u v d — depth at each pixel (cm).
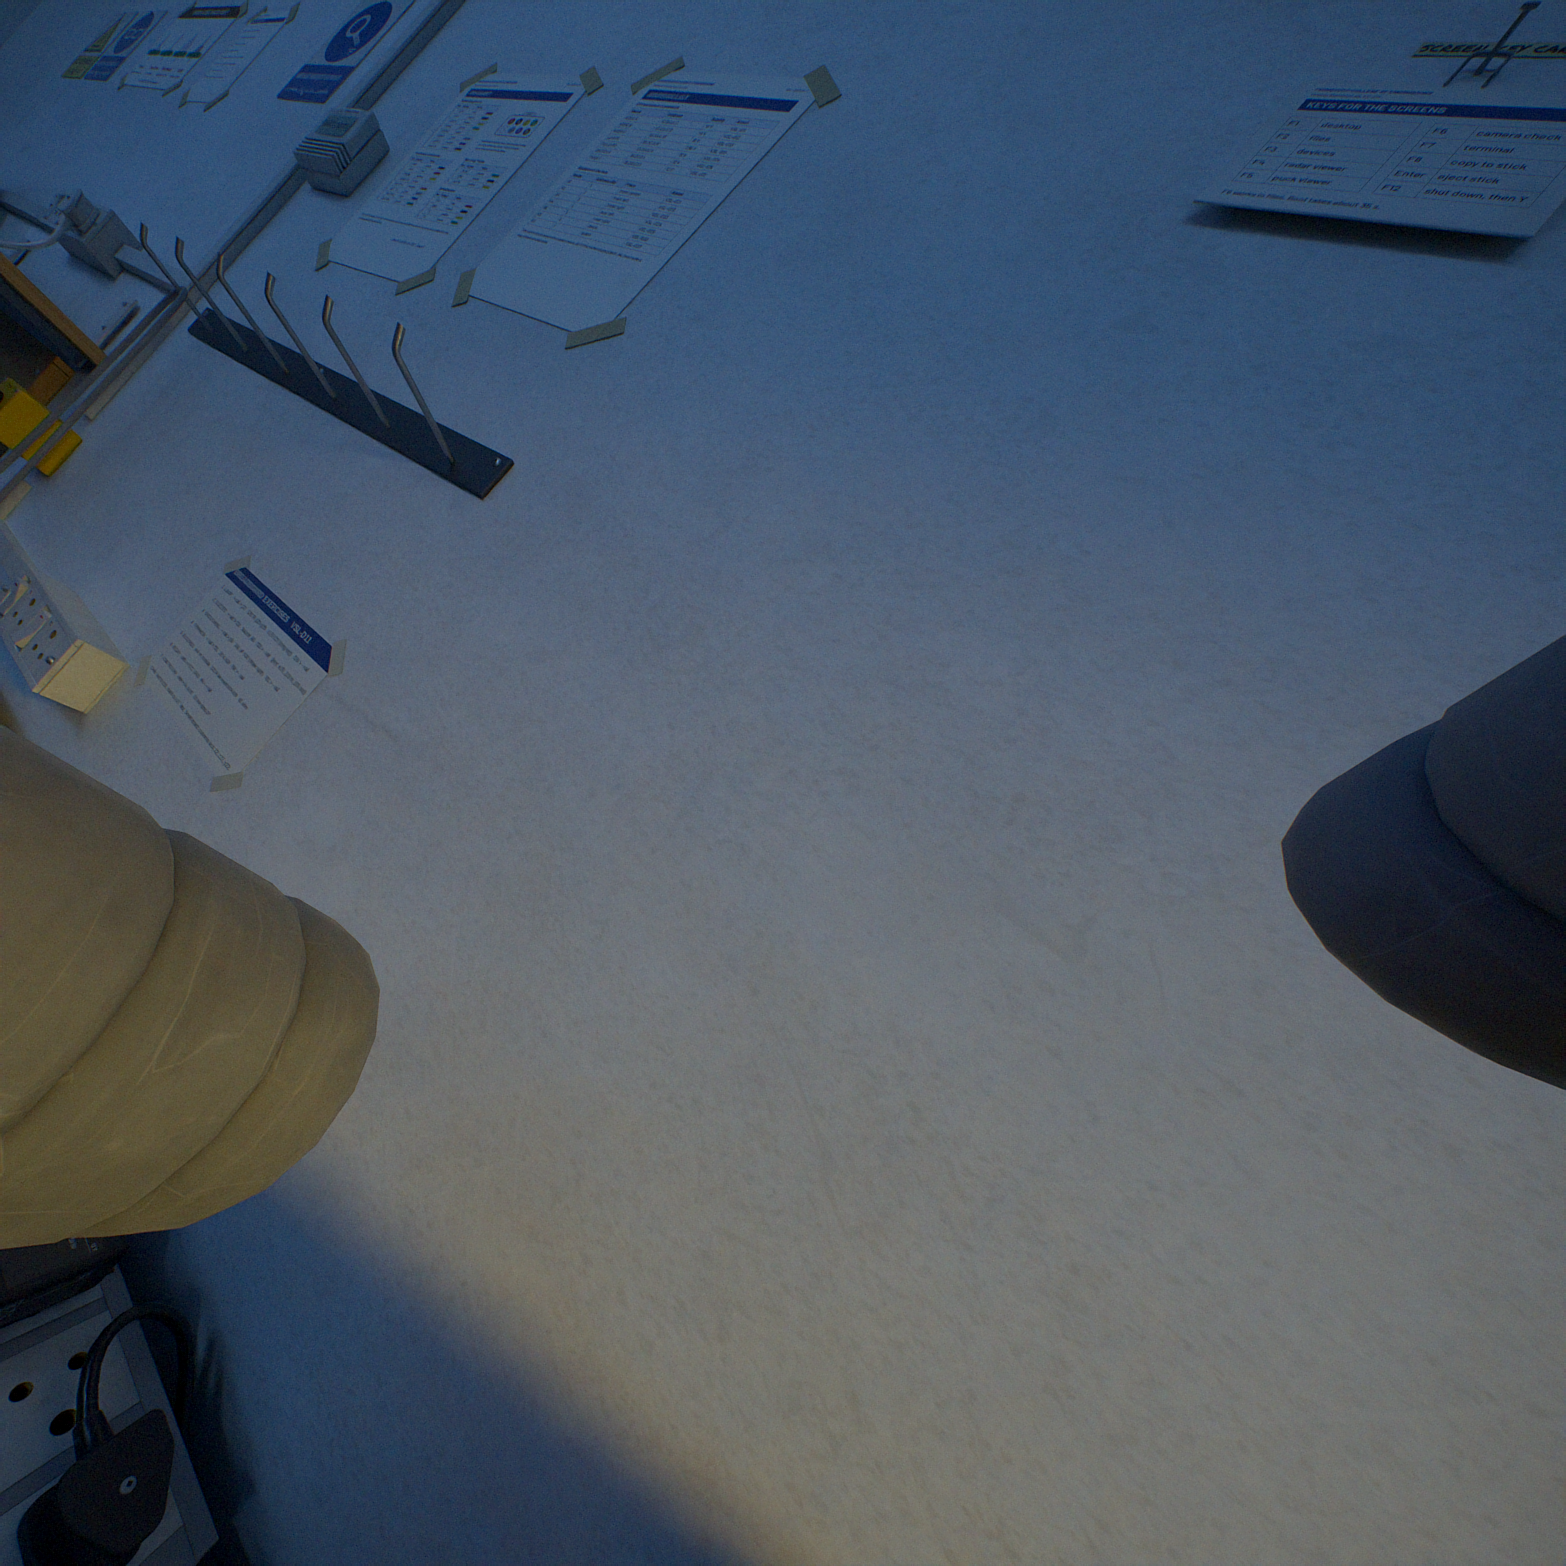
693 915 26.1
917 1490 18.6
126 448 57.1
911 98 36.2
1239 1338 17.3
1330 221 25.8
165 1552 20.6
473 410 41.4
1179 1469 16.9
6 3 134.1
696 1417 20.9
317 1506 24.1
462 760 32.8
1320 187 25.6
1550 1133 16.5
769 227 37.0
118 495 54.9
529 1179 25.1
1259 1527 16.2
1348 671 21.0
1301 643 21.7
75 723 46.3
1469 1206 16.6
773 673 28.2
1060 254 29.7
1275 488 23.4
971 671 25.2
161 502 51.9
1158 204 28.7
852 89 38.2
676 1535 20.1
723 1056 24.0
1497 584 20.3
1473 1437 15.5
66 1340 23.3
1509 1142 16.7
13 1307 21.7
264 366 52.1
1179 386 25.8
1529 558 20.3
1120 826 21.9
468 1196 25.7
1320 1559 15.7
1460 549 21.0
